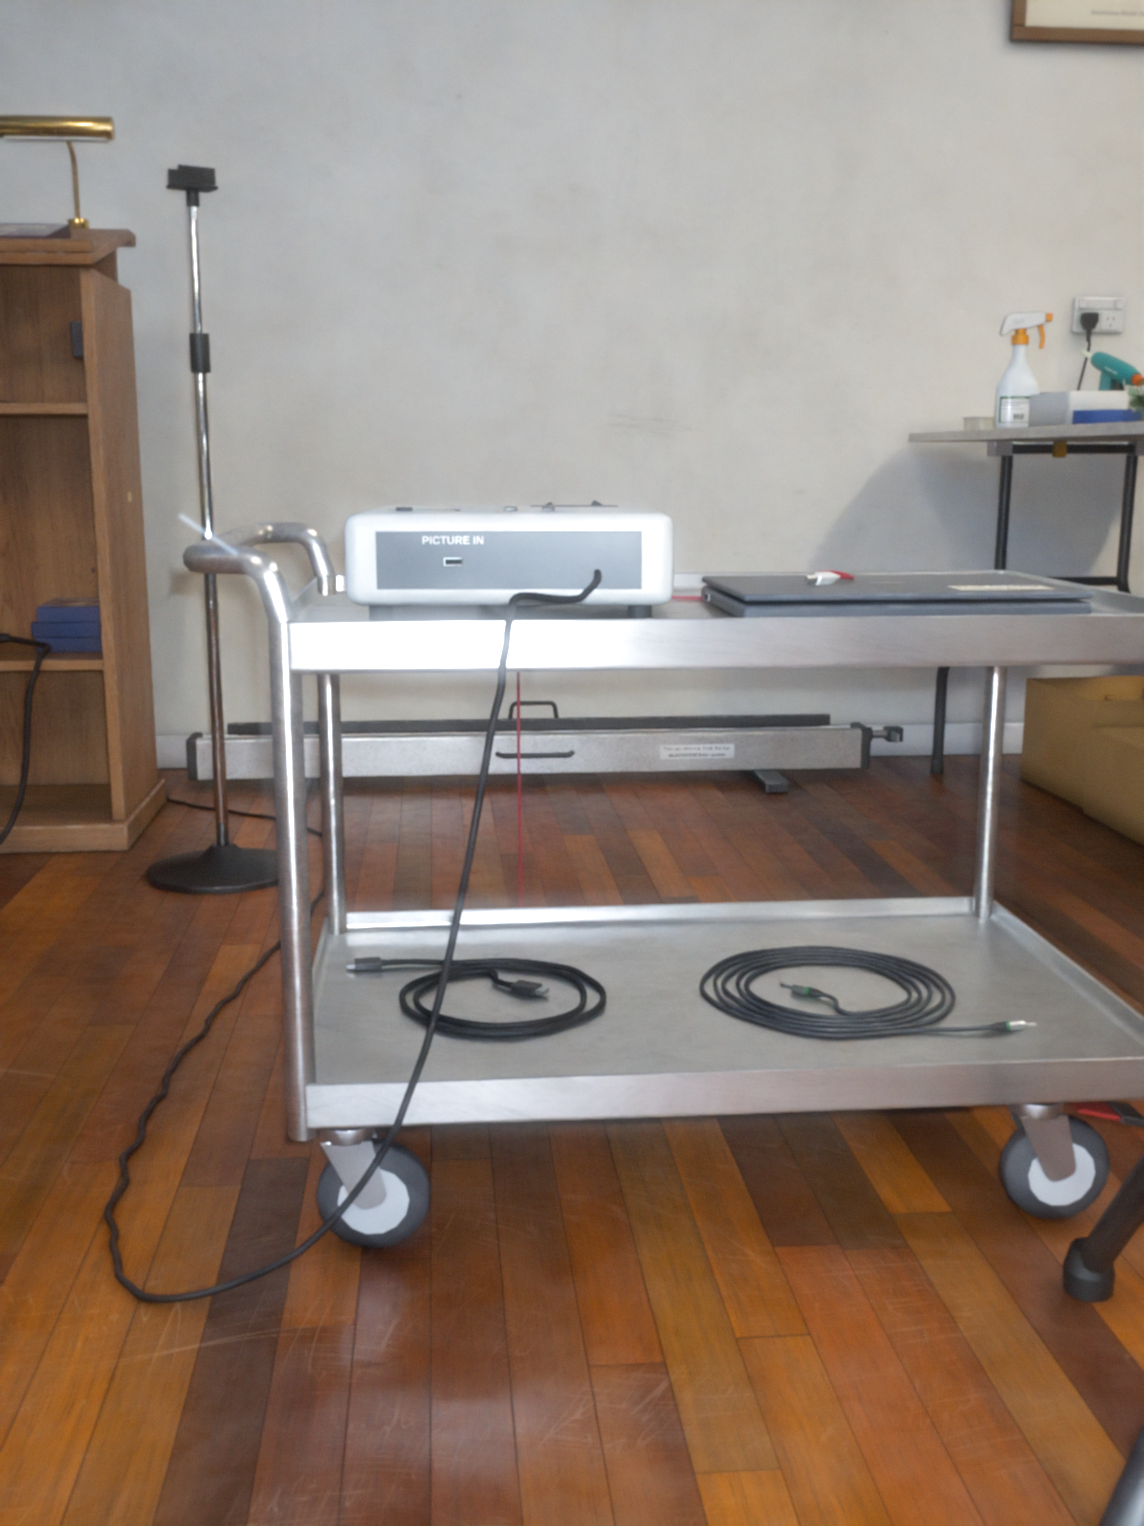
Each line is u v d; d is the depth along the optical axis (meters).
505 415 3.345
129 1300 1.260
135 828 2.769
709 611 1.474
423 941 1.710
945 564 3.492
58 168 3.171
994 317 3.389
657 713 3.507
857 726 3.315
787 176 3.293
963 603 1.375
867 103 3.276
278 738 1.210
